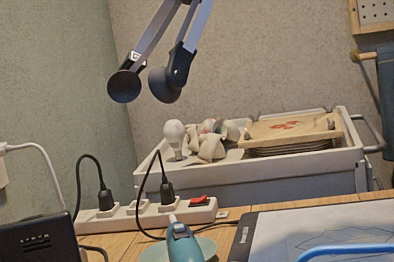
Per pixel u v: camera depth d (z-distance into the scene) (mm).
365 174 960
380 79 1307
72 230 523
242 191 1004
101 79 1338
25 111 951
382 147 994
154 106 1491
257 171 988
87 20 1293
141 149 1523
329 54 1393
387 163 1429
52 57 1084
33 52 1006
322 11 1373
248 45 1419
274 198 998
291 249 708
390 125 1314
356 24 1338
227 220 870
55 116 1066
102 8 1405
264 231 781
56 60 1100
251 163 987
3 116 877
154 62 1466
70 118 1133
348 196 881
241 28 1413
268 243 740
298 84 1421
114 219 890
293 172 979
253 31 1410
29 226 511
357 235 712
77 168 857
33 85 992
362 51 1379
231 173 996
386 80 1295
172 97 570
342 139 1107
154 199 1034
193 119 1483
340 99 1413
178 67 567
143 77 1479
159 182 1020
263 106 1447
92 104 1261
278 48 1409
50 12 1097
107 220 892
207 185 1008
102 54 1366
